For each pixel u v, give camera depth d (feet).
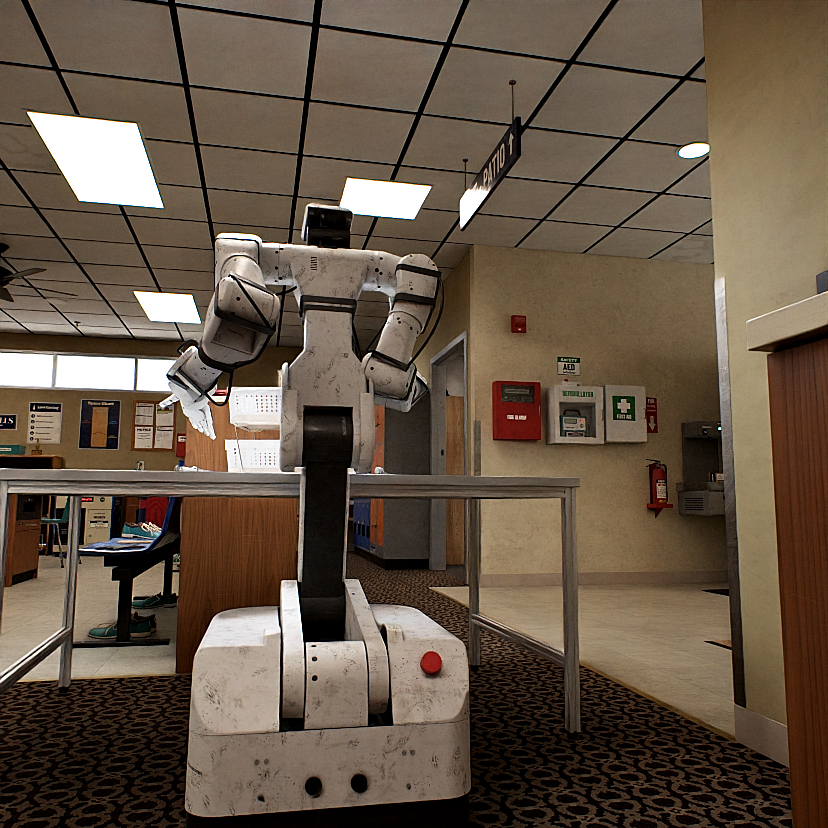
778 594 5.946
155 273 21.706
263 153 14.204
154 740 6.330
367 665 4.364
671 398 19.848
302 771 4.096
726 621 12.967
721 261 6.828
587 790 5.278
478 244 19.124
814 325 2.645
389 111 12.688
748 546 6.328
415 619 5.346
